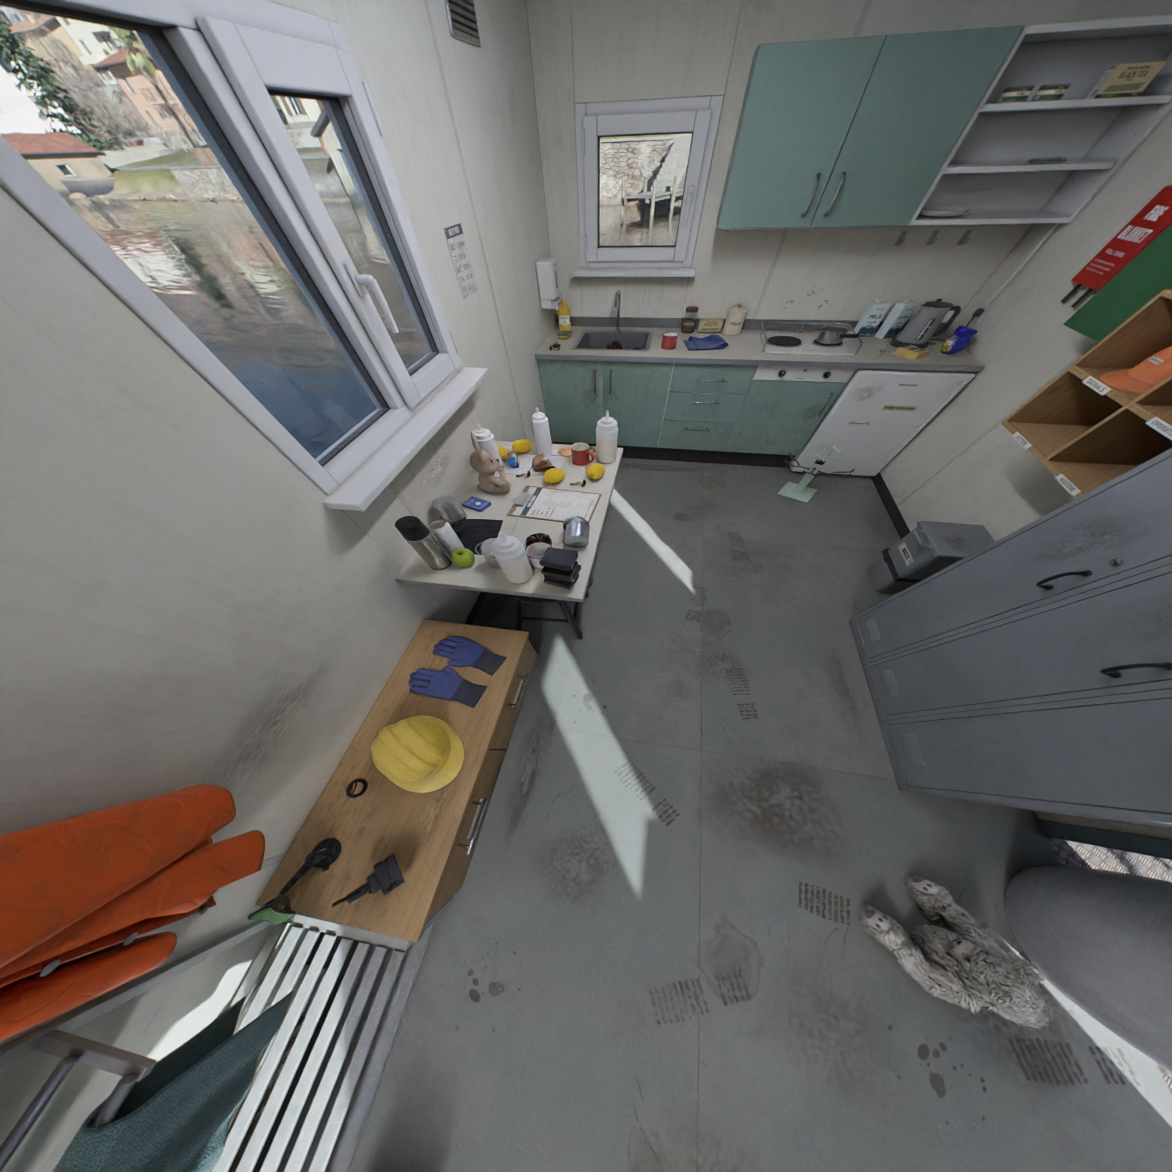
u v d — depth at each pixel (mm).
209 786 671
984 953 919
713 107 1514
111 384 505
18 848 430
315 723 970
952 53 1206
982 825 1268
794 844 1249
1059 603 940
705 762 1421
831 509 2355
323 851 927
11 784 480
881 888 1170
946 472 1929
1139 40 1254
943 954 985
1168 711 726
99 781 565
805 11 1301
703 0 1309
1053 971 980
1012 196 1610
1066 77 1336
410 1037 1000
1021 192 1596
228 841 638
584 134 1619
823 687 1600
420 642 1338
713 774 1393
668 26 1365
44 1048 530
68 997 445
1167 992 773
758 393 2120
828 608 1865
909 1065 947
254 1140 727
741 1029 993
